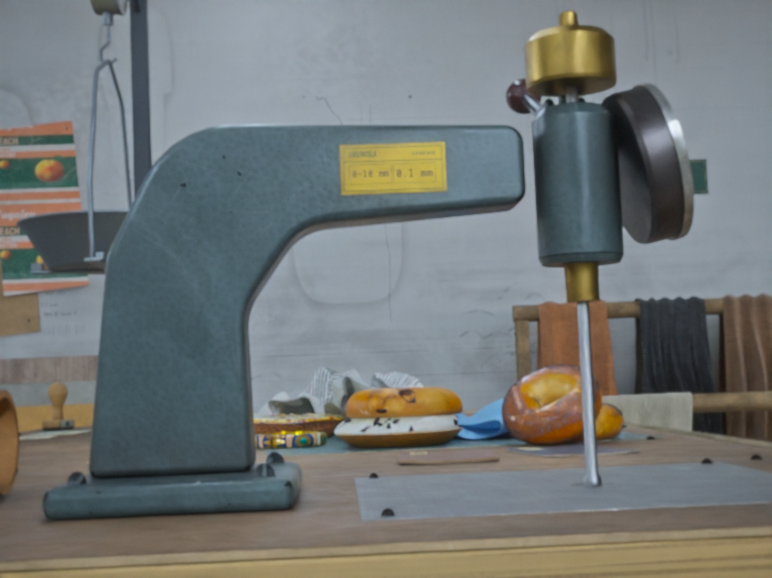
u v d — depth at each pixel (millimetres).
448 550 450
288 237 628
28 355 4336
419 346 4398
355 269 4411
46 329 4346
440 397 1053
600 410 1031
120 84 4428
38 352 4338
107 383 617
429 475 746
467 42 4496
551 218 638
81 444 1384
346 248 4415
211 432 617
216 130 630
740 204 4491
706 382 4201
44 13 4437
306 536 478
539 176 647
